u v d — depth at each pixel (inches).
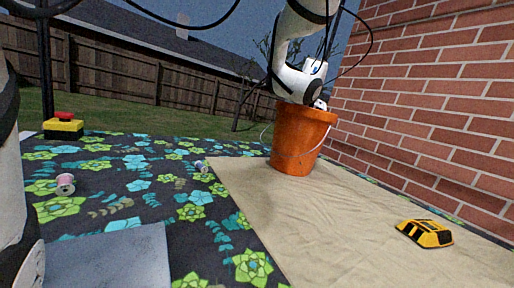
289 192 21.22
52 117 22.19
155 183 16.52
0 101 2.99
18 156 3.75
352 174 35.45
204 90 308.62
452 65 31.24
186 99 297.39
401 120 36.99
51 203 11.60
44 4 19.06
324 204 20.41
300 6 12.95
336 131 49.40
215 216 14.14
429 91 33.58
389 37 39.79
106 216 11.65
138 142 25.07
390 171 38.08
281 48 18.16
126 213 12.28
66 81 212.35
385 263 13.56
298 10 13.23
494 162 26.89
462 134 29.77
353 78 46.22
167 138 29.75
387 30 40.21
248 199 17.61
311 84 19.66
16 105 3.34
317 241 14.12
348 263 12.68
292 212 17.25
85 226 10.59
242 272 10.16
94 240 9.53
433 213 25.73
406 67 36.82
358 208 21.50
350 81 46.85
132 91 254.13
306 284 10.36
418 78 35.07
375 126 41.10
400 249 15.69
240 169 24.38
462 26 30.51
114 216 11.80
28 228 4.07
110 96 242.73
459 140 30.01
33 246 4.09
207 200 15.91
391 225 19.42
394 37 38.97
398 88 37.77
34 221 4.26
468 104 29.41
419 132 34.45
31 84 201.65
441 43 32.59
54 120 20.12
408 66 36.54
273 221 15.22
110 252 9.12
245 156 30.41
